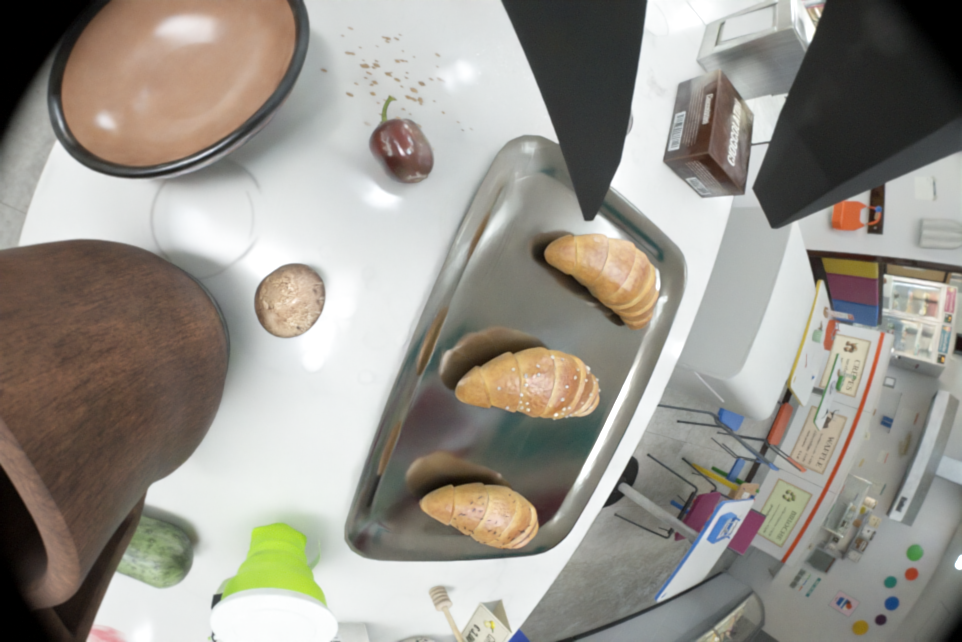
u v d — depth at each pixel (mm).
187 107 117
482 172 233
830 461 2642
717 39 286
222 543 201
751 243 698
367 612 282
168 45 95
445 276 221
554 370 242
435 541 287
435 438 265
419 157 180
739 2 331
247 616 135
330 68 164
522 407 247
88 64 65
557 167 247
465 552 298
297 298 168
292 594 151
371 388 236
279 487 217
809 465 2824
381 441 230
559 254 250
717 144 265
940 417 2398
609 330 324
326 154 182
